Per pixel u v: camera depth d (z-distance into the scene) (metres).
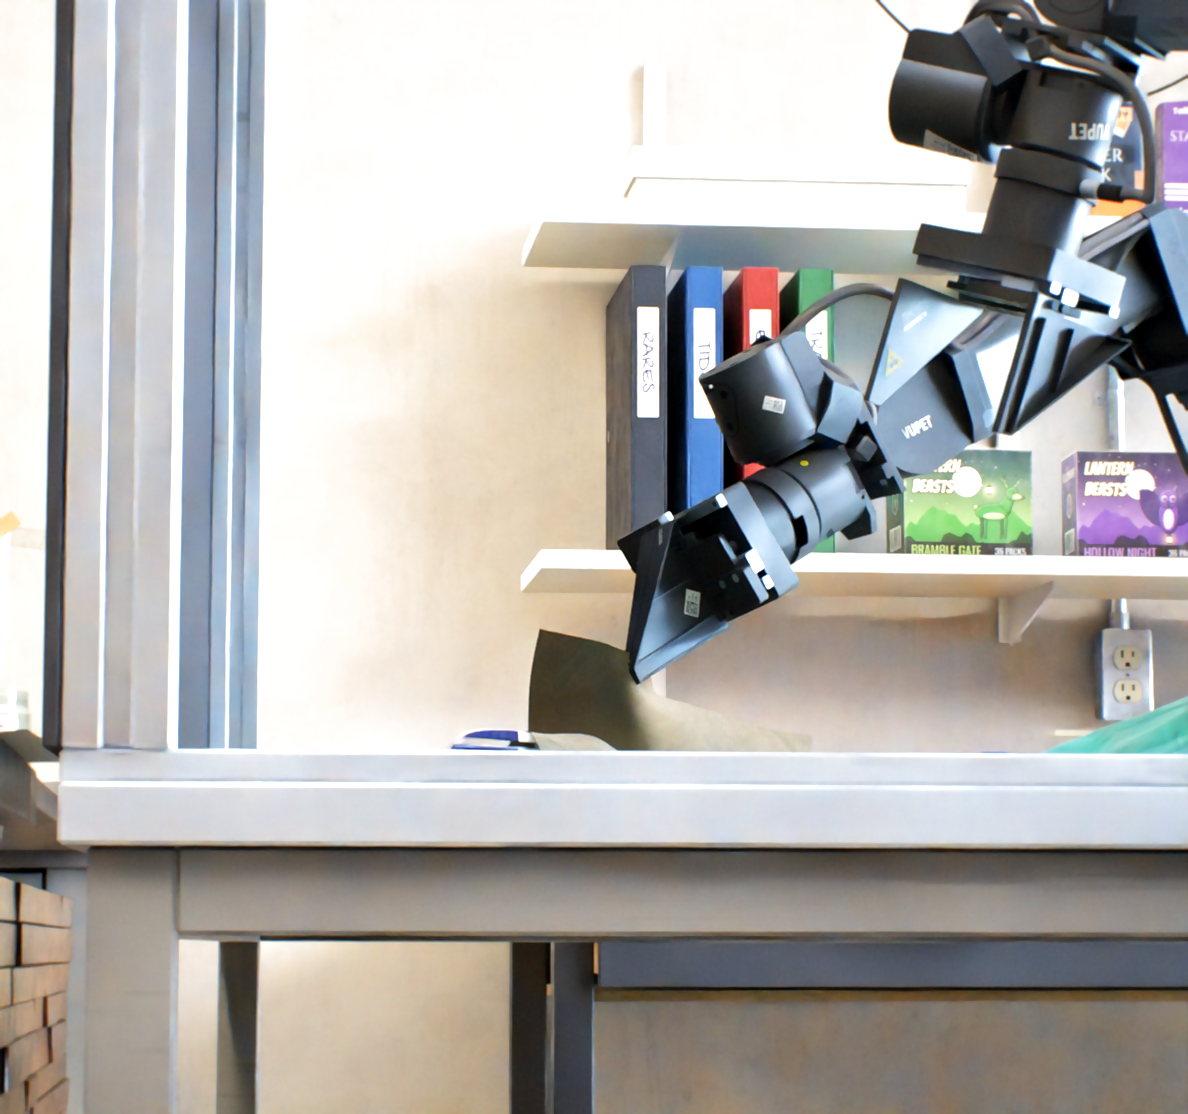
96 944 1.246
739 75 4.181
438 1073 4.017
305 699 4.048
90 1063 1.242
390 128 4.130
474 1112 4.017
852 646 4.121
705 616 2.127
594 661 2.111
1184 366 2.292
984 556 3.850
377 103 4.132
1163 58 1.996
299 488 4.073
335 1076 4.005
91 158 1.267
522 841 1.252
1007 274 1.961
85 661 1.247
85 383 1.258
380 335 4.103
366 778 1.254
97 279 1.262
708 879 1.265
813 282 3.868
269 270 4.097
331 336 4.096
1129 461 3.929
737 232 3.898
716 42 4.183
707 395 2.176
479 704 4.068
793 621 4.117
